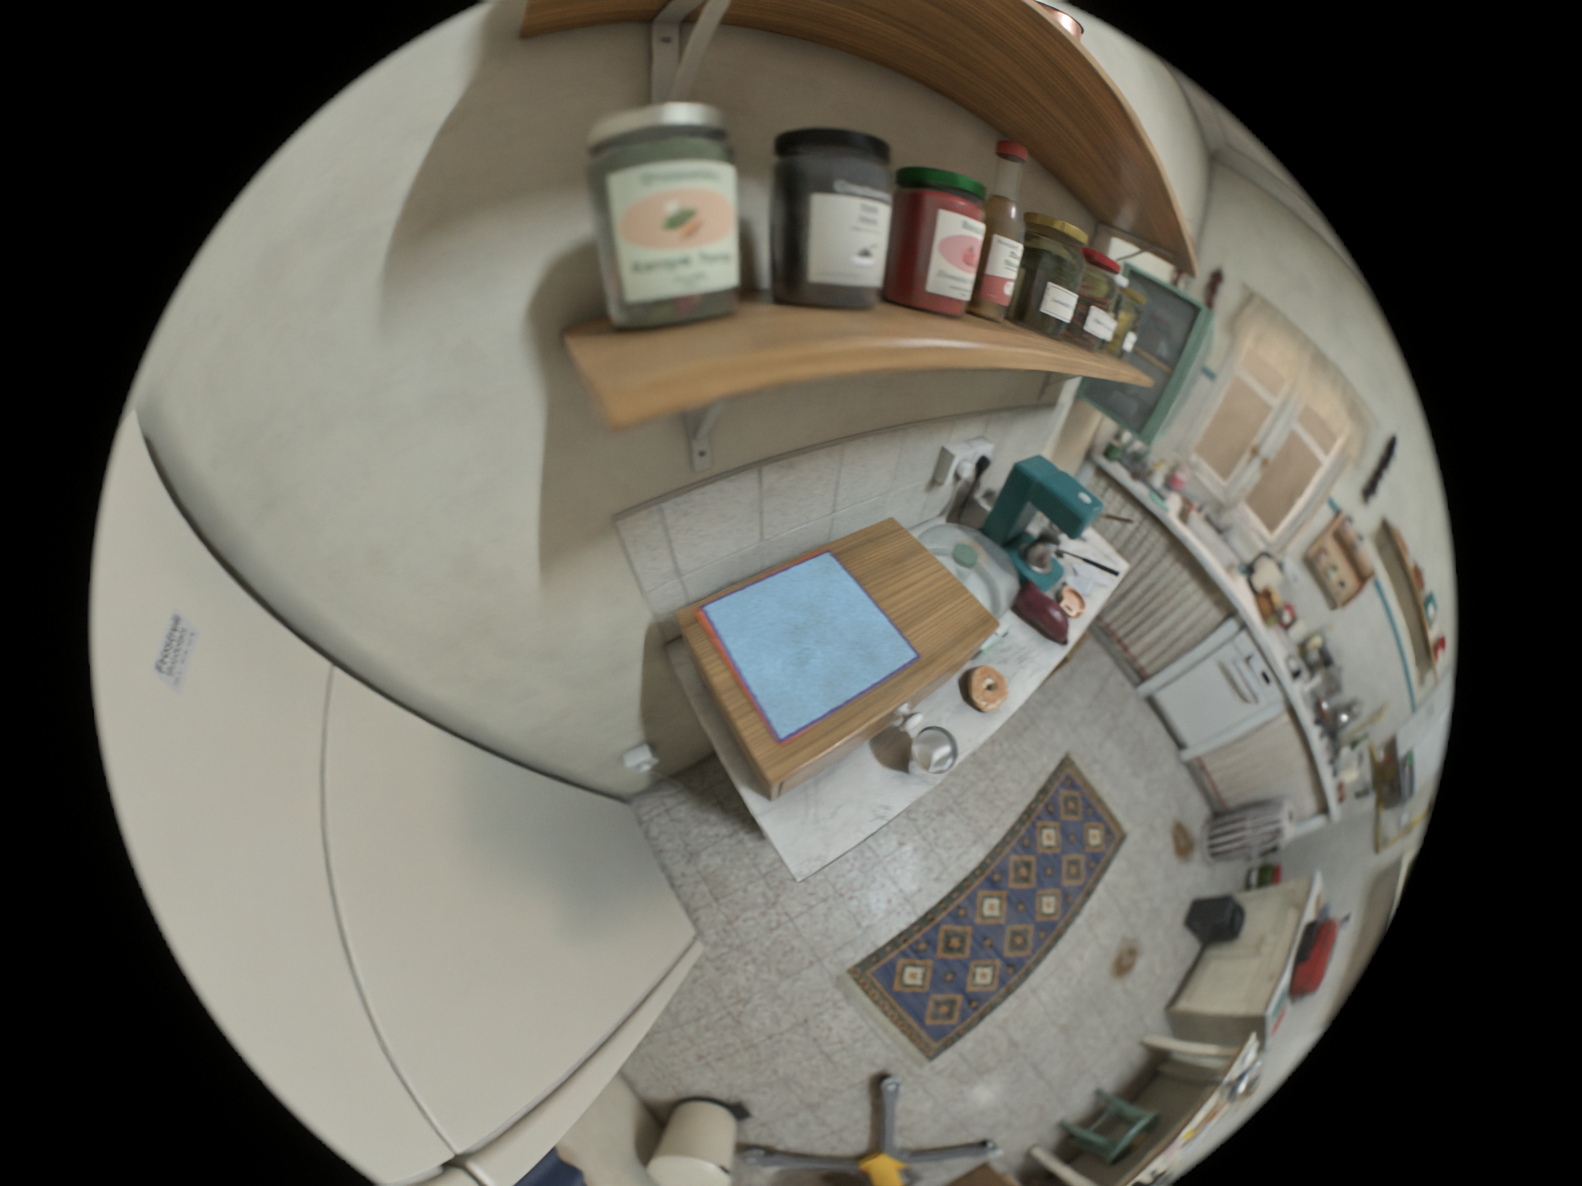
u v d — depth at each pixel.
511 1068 0.132
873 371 0.173
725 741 0.577
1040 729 1.427
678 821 1.255
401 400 0.175
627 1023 0.369
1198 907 0.675
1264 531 0.747
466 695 0.467
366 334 0.111
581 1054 0.232
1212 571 0.870
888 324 0.186
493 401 0.237
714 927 1.035
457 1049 0.103
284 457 0.107
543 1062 0.174
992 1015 0.743
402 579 0.285
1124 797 1.184
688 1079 0.646
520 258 0.154
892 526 0.582
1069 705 1.483
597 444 0.338
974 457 0.682
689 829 1.240
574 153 0.098
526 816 0.557
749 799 0.526
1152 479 1.090
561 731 0.702
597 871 0.693
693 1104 0.547
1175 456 1.108
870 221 0.147
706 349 0.138
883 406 0.507
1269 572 0.678
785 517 0.591
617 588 0.512
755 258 0.253
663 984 0.571
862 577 0.519
